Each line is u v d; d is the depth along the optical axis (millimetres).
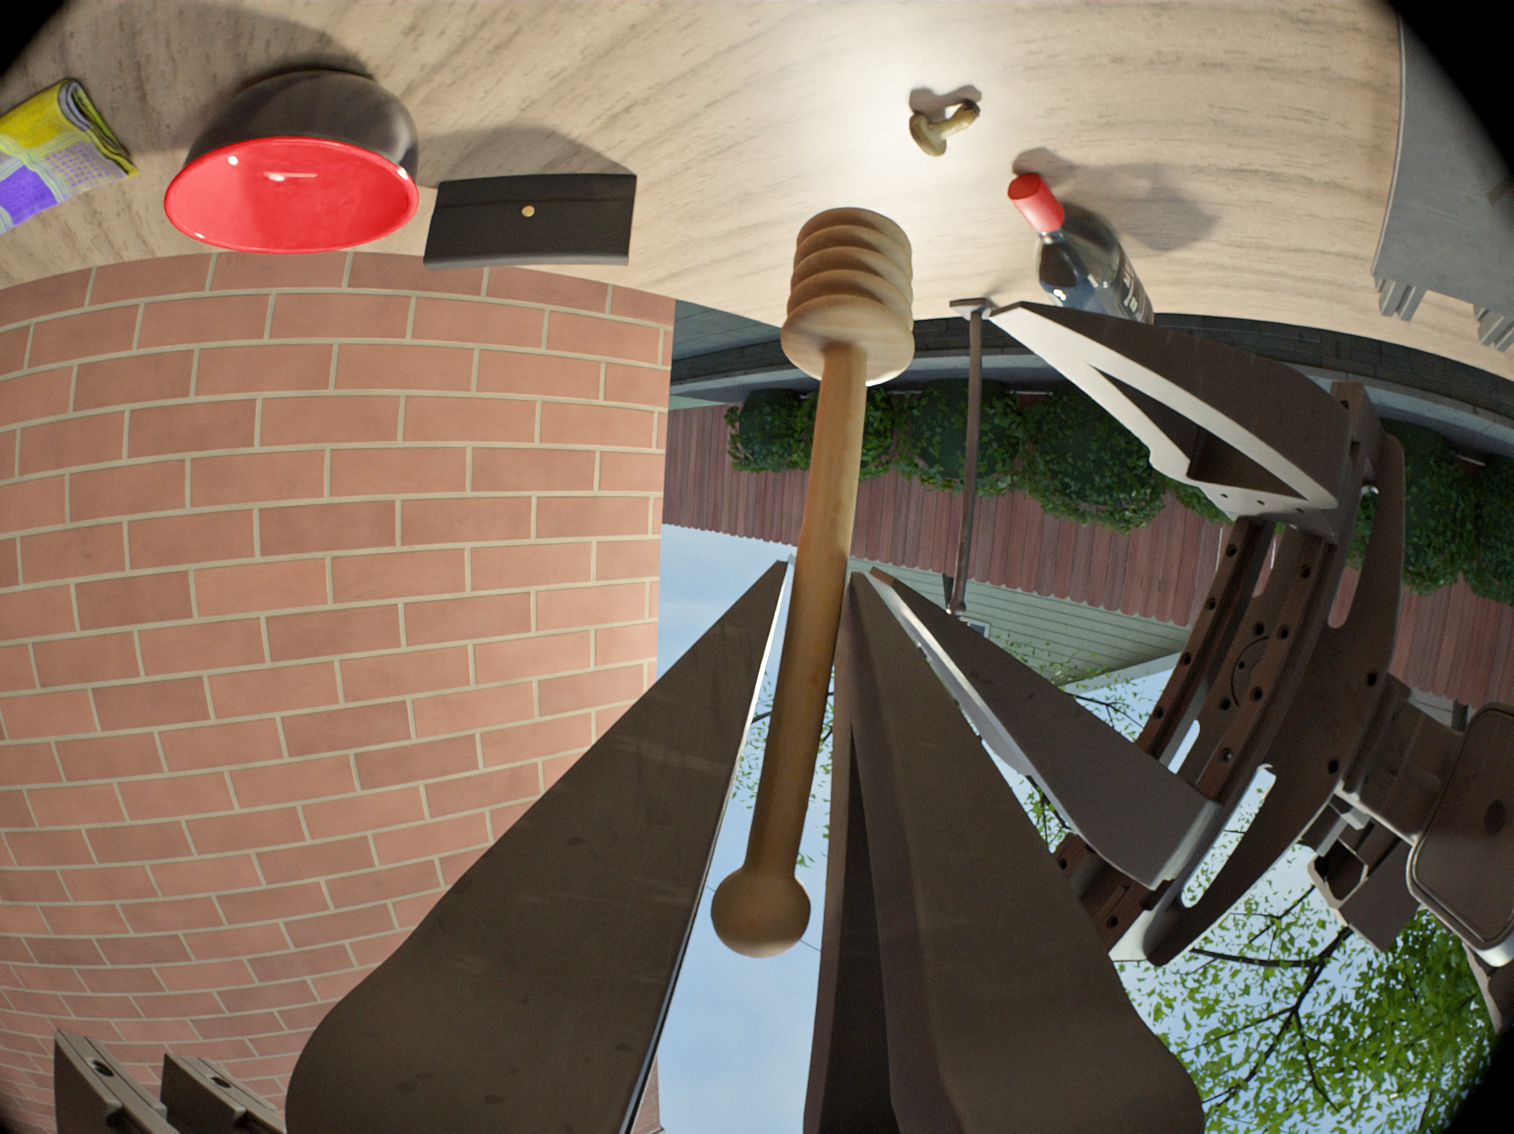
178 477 517
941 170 377
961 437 4061
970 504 774
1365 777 68
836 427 76
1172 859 76
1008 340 2985
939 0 172
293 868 693
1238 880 86
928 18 191
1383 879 91
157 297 422
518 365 810
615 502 969
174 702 552
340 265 595
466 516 812
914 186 416
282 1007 666
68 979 334
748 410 5785
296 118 174
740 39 236
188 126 174
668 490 8021
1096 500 3280
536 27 211
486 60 236
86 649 443
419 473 753
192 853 571
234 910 618
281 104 164
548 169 412
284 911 681
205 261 456
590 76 274
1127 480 3069
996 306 707
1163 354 70
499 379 797
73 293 314
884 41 222
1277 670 84
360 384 666
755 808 68
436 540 790
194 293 462
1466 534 1154
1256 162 192
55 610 399
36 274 208
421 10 167
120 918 458
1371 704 68
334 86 181
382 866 799
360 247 521
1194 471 107
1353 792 69
